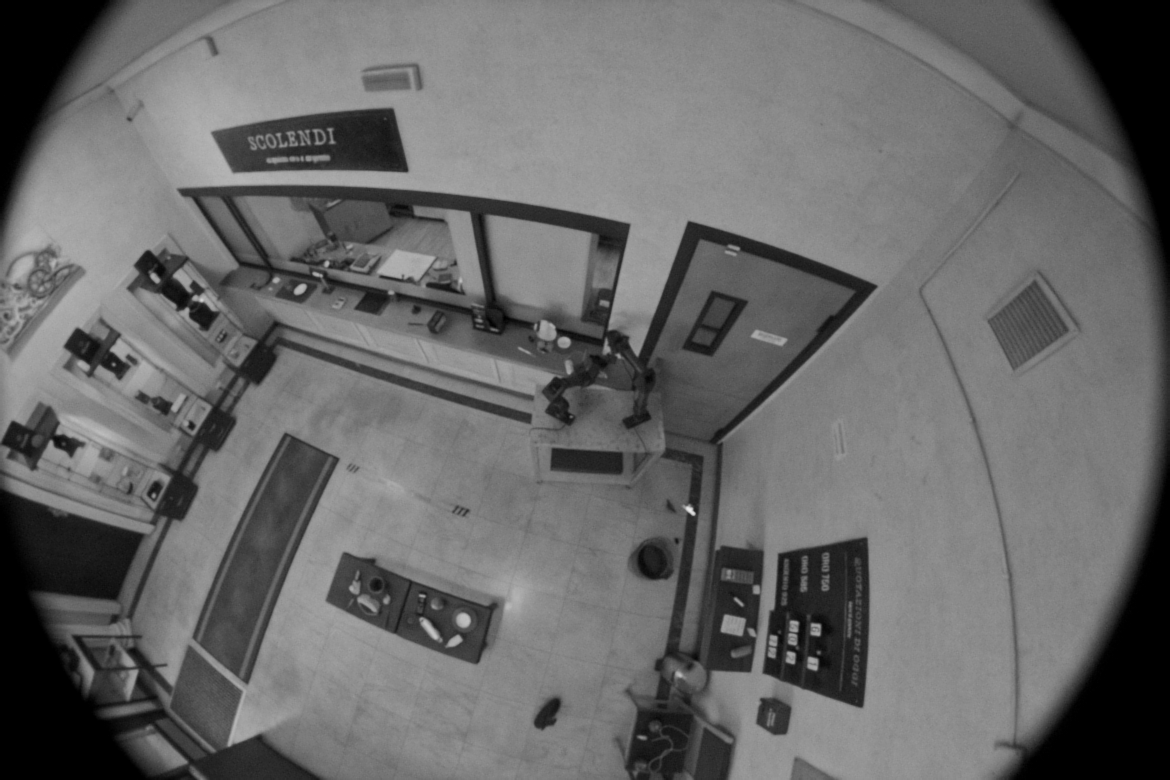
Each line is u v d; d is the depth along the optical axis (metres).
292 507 2.464
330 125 1.295
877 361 1.337
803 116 0.925
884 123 0.822
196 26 0.739
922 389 1.030
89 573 1.265
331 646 1.912
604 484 2.907
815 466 1.644
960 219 0.882
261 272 2.702
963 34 0.366
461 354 2.942
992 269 0.740
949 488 0.798
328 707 1.634
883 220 1.106
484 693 1.908
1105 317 0.347
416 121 1.273
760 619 1.618
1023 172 0.574
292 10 0.817
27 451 0.775
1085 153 0.329
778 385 2.205
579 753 1.700
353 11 0.854
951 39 0.450
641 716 1.589
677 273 1.685
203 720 1.235
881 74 0.703
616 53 0.934
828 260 1.359
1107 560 0.241
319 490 2.592
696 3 0.737
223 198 1.943
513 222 1.865
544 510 2.745
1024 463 0.547
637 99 1.057
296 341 3.444
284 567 2.170
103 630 1.134
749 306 1.738
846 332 1.626
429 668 1.960
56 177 0.802
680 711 1.639
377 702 1.742
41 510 0.928
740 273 1.585
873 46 0.647
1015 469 0.572
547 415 2.121
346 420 2.997
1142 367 0.245
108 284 1.451
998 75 0.455
